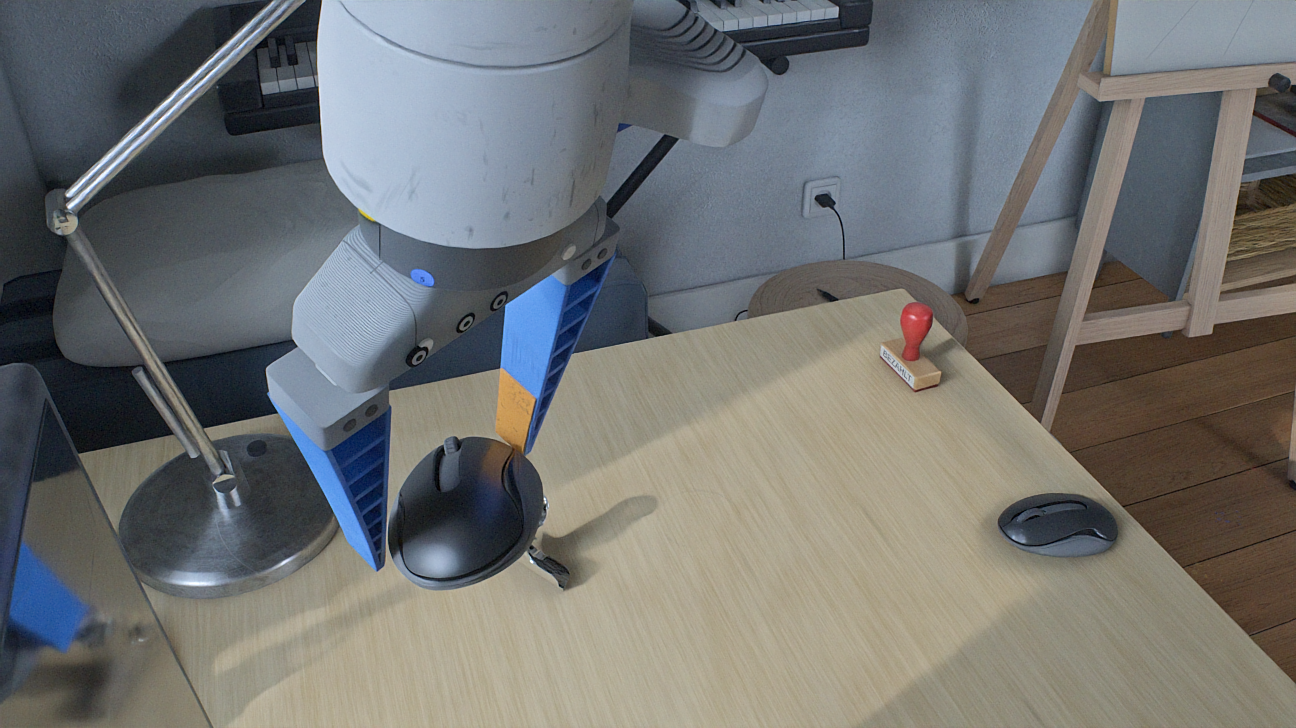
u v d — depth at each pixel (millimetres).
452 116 230
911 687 689
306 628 734
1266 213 2217
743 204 2154
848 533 803
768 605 747
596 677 699
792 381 957
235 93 1379
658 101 287
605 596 756
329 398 300
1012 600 746
